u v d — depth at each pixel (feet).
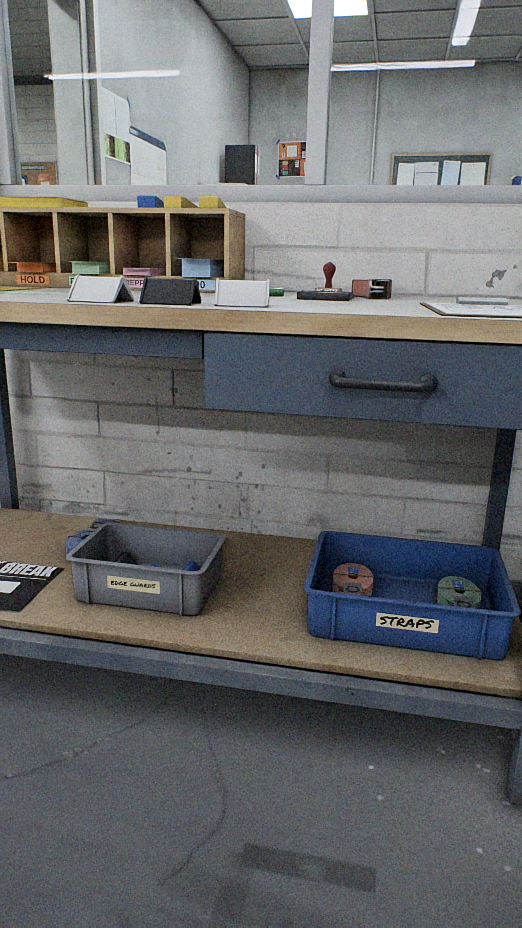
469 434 5.594
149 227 5.520
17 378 6.300
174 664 4.122
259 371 3.394
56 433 6.397
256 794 3.933
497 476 5.373
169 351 3.529
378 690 3.887
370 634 4.220
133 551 5.201
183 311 3.369
